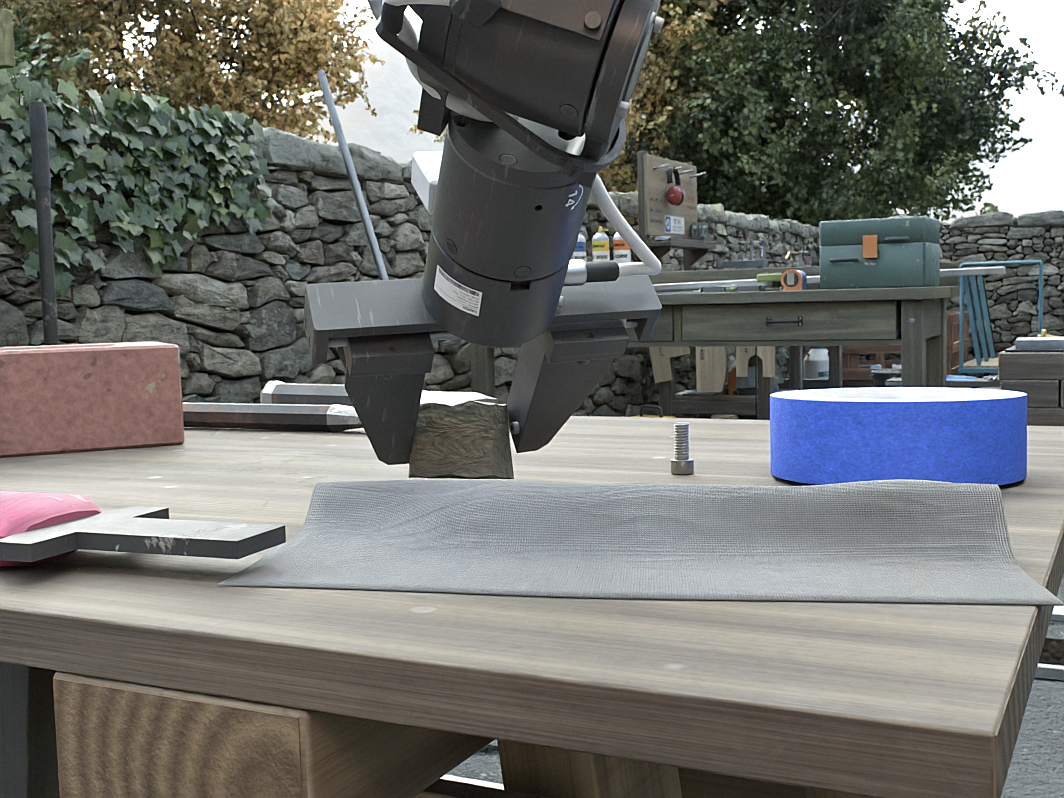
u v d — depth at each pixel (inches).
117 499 22.75
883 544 15.77
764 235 372.32
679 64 1386.14
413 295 19.92
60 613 14.35
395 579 15.46
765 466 24.81
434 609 14.05
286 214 164.41
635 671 11.54
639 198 254.94
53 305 116.71
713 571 15.35
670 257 302.06
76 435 30.29
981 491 15.98
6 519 16.51
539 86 15.77
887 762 10.12
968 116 1415.18
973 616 13.15
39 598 15.10
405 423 21.45
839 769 10.31
